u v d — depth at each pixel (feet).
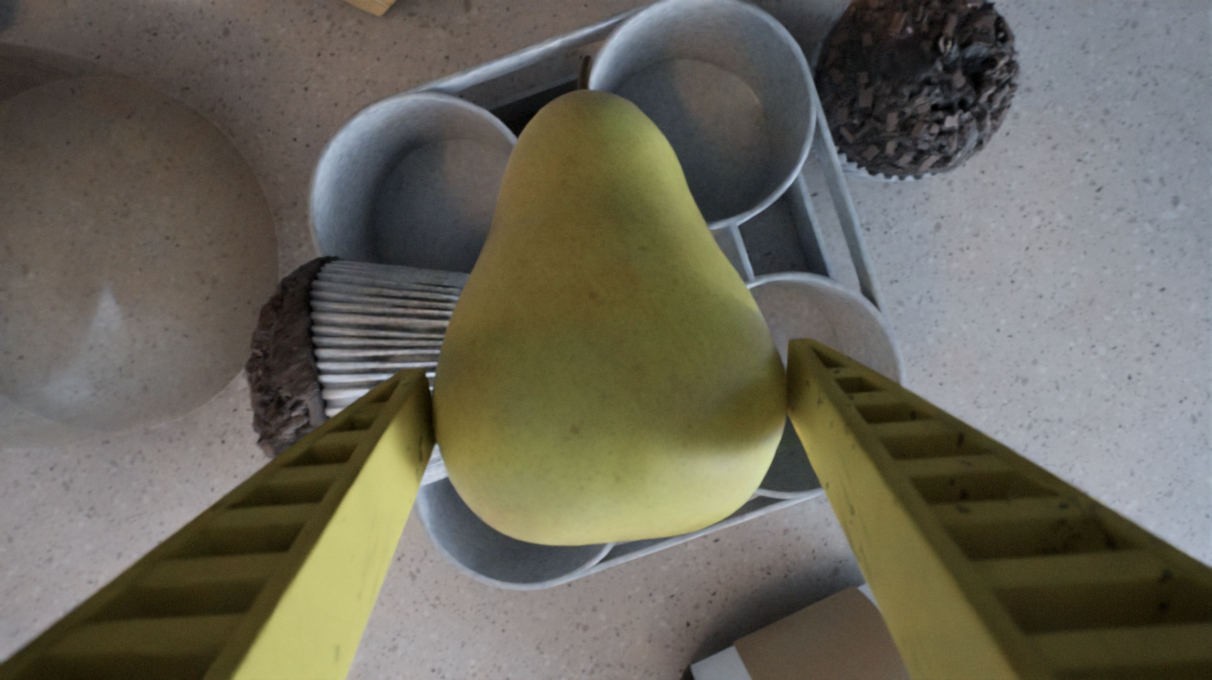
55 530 0.897
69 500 0.895
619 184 0.357
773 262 0.877
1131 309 0.882
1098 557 0.197
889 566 0.240
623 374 0.287
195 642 0.195
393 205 0.849
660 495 0.295
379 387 0.350
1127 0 0.857
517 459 0.295
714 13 0.704
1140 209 0.874
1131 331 0.884
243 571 0.222
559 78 0.798
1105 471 0.896
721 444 0.302
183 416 0.888
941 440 0.269
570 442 0.285
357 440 0.300
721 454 0.303
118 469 0.892
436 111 0.725
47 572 0.901
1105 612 0.196
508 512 0.314
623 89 0.840
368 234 0.833
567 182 0.357
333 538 0.244
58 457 0.891
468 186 0.848
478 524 0.822
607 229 0.329
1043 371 0.887
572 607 0.906
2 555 0.899
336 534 0.247
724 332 0.313
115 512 0.896
